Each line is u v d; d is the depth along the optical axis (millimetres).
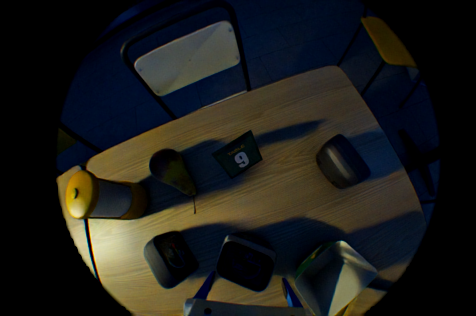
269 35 1487
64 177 423
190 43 502
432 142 1015
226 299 290
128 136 1347
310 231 309
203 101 1347
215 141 389
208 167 372
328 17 1490
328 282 239
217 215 339
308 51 1375
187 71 580
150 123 1353
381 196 309
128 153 411
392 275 261
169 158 322
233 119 400
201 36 494
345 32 1404
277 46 1432
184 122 415
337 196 321
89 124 1467
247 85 712
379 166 326
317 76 407
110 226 359
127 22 1894
